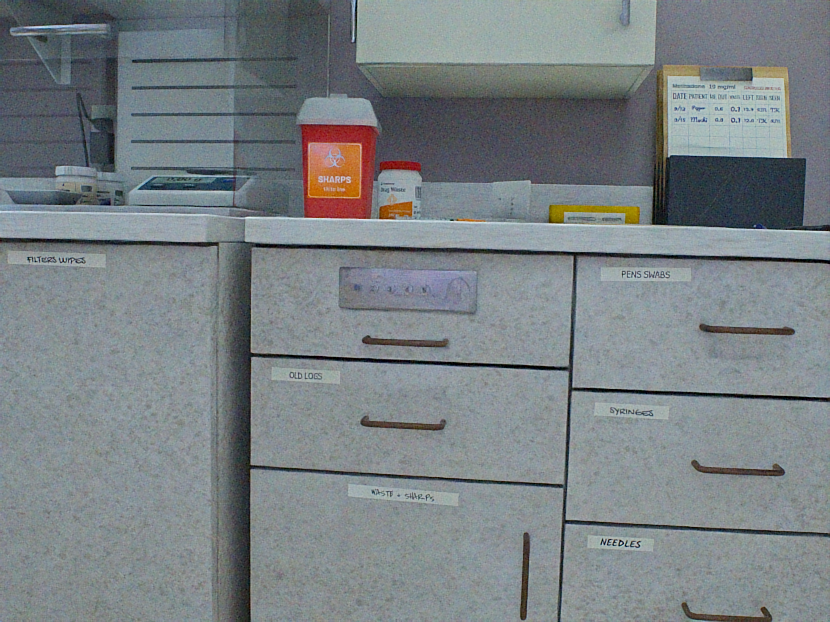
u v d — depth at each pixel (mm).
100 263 917
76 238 896
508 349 939
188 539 931
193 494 926
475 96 1439
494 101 1449
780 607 924
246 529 1048
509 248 908
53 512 950
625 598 945
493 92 1397
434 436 958
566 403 936
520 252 948
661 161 1358
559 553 951
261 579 999
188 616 939
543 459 944
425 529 968
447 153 1467
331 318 961
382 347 957
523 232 904
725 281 903
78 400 934
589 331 926
